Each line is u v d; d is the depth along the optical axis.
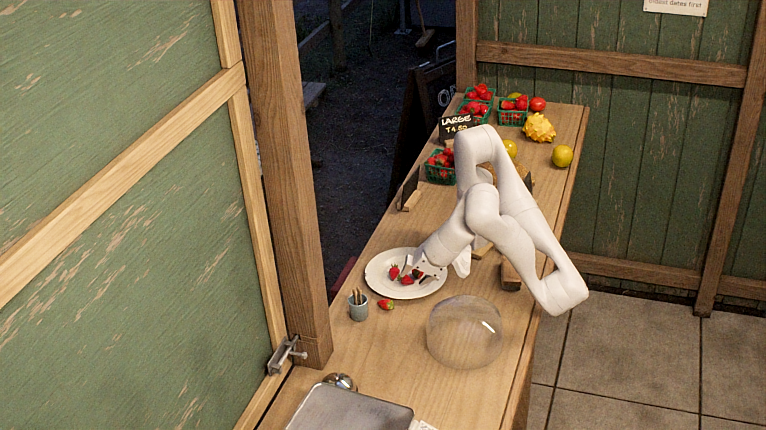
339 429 1.409
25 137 0.846
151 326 1.153
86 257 0.983
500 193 1.774
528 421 2.612
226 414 1.437
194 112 1.150
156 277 1.149
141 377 1.144
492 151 1.831
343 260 3.469
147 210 1.103
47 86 0.868
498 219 1.504
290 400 1.595
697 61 2.487
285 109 1.306
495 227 1.514
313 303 1.555
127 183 1.015
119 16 0.974
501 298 1.829
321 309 1.604
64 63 0.889
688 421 2.549
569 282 1.637
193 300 1.265
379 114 4.687
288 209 1.432
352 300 1.801
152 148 1.059
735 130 2.525
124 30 0.989
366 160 4.220
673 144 2.698
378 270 1.930
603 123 2.753
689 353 2.823
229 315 1.396
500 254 1.974
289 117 1.320
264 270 1.473
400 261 1.967
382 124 4.570
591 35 2.587
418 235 2.068
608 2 2.502
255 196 1.389
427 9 5.745
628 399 2.660
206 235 1.277
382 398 1.585
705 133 2.632
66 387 0.974
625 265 3.008
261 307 1.524
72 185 0.937
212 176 1.269
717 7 2.380
